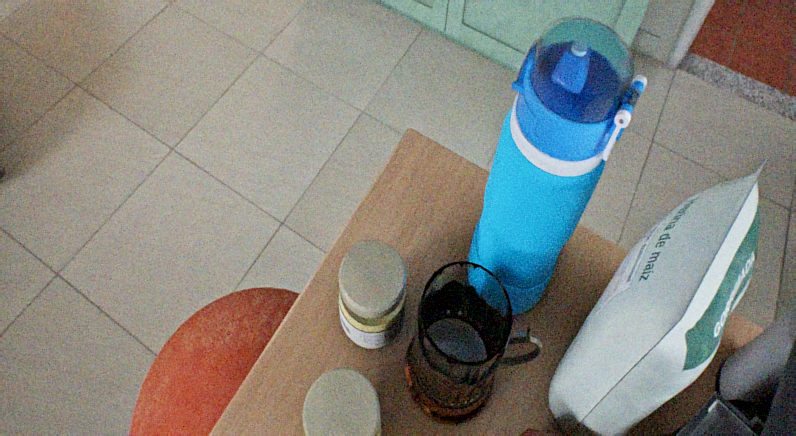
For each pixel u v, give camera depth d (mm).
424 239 525
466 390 395
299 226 1589
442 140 1773
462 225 535
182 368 717
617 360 342
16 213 1571
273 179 1668
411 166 569
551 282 508
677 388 329
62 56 1893
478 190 557
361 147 1744
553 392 440
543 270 437
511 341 402
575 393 404
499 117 1834
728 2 2202
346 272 425
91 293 1457
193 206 1607
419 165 570
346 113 1814
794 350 188
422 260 514
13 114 1754
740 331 491
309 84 1873
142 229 1561
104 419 1298
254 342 739
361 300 414
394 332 452
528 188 361
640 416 373
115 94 1815
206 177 1661
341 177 1682
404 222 534
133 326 1416
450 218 539
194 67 1892
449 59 1963
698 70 1992
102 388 1334
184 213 1594
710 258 301
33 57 1884
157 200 1612
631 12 1494
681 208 354
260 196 1635
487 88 1899
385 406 445
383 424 438
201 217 1589
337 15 2058
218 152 1711
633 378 337
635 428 445
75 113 1767
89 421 1295
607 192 1696
